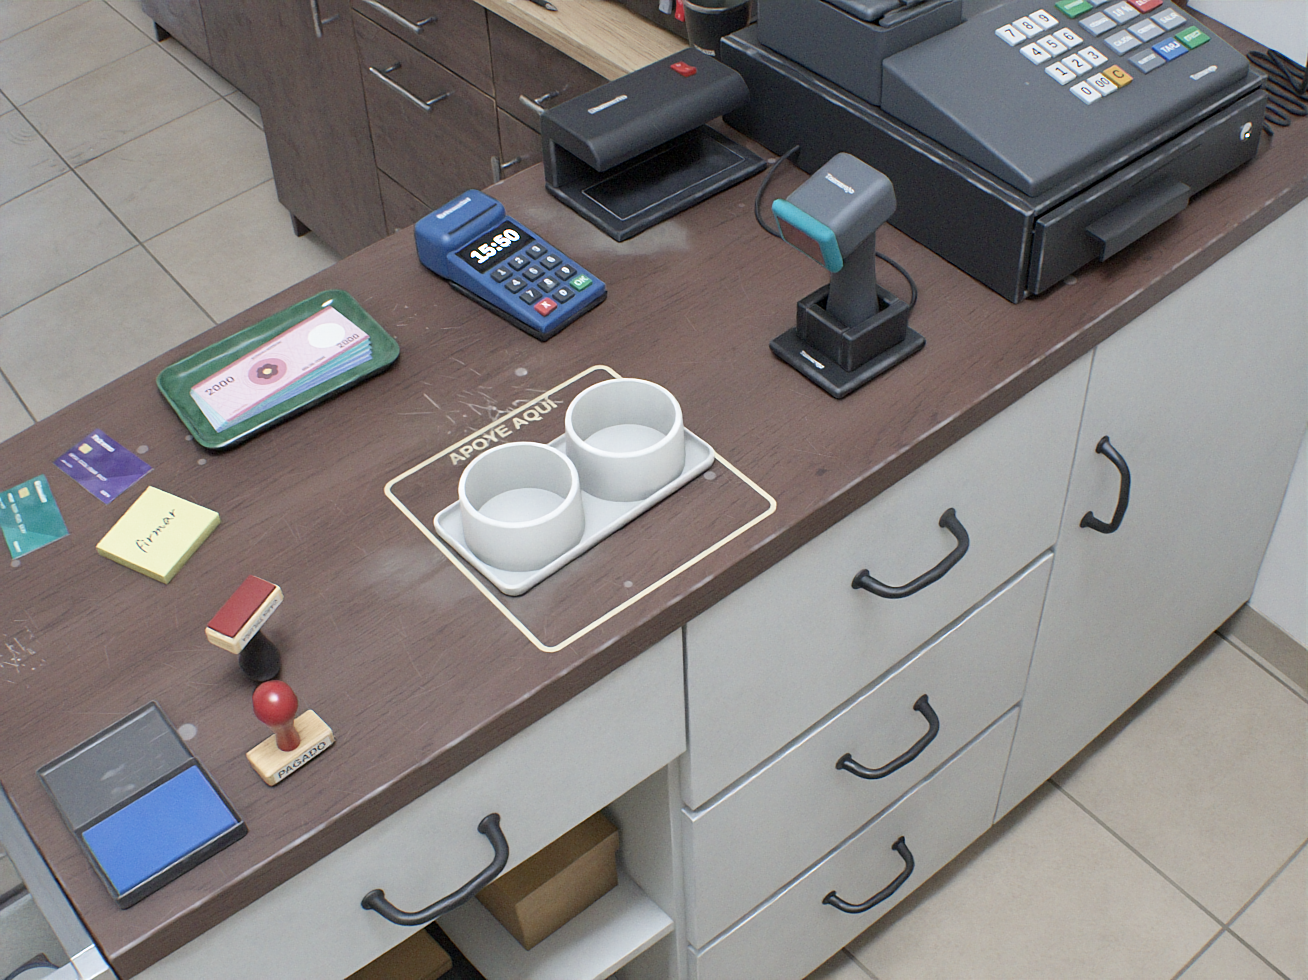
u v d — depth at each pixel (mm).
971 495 1455
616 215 1537
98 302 3056
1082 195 1408
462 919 1619
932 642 1587
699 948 1653
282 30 2667
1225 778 2177
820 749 1545
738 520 1272
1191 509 1886
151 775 1114
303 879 1109
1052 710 1941
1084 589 1782
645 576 1235
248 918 1092
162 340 2959
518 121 2157
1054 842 2126
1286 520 2159
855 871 1801
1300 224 1651
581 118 1507
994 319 1432
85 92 3655
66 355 2946
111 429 1379
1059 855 2110
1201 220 1533
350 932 1187
